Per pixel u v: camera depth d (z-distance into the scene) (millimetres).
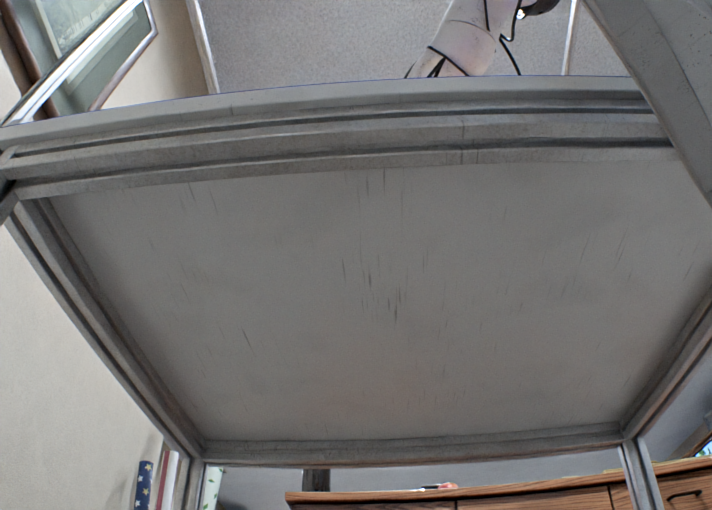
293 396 910
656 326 755
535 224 600
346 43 2019
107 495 1179
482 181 555
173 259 651
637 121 440
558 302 709
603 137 465
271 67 2098
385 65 2090
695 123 357
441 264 653
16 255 920
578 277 669
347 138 464
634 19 301
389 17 1933
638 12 297
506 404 933
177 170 491
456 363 824
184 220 602
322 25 1962
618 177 544
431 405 931
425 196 572
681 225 595
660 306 717
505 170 543
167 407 890
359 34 1989
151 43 1572
